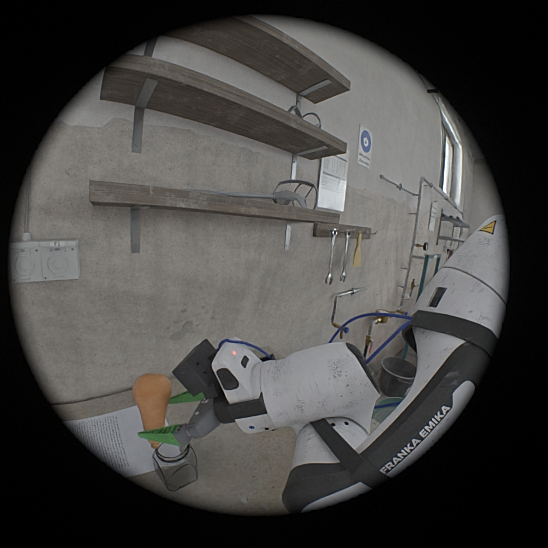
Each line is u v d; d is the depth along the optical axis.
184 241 0.643
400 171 1.454
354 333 1.447
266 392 0.254
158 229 0.592
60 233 0.454
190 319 0.702
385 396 1.598
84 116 0.430
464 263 0.208
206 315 0.735
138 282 0.586
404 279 1.879
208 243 0.690
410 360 2.101
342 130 0.986
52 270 0.414
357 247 1.132
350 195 1.112
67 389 0.506
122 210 0.529
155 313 0.630
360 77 1.008
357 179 1.130
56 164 0.419
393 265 1.647
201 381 0.271
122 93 0.426
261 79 0.684
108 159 0.485
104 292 0.537
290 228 0.891
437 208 2.229
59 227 0.451
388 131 1.263
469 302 0.186
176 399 0.378
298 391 0.240
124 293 0.568
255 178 0.748
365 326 1.537
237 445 0.468
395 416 0.172
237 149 0.686
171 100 0.473
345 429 0.231
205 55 0.559
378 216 1.344
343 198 1.060
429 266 2.387
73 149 0.434
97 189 0.359
